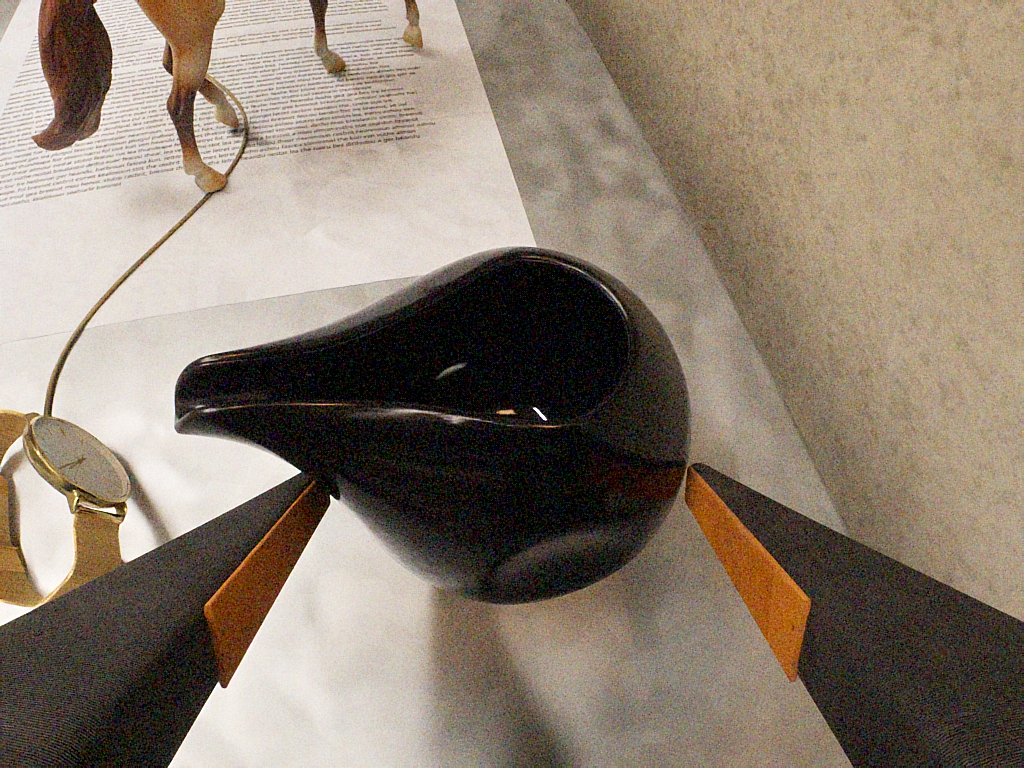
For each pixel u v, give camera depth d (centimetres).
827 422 24.6
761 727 17.9
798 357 25.8
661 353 14.1
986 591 17.7
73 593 9.1
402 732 17.3
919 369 19.3
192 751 16.5
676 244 27.5
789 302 25.7
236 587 10.0
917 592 9.0
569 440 12.3
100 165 28.0
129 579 9.6
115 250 25.4
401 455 12.4
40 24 18.8
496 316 20.2
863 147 19.7
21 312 23.6
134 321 23.7
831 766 17.3
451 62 33.4
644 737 17.6
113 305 24.0
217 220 26.6
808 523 11.8
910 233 18.6
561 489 12.5
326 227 26.7
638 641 19.0
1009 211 15.0
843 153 20.7
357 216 27.1
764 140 25.0
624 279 26.3
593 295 18.2
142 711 7.2
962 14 14.8
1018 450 16.0
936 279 17.9
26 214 26.2
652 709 18.0
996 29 14.0
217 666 9.4
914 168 17.8
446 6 36.5
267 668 17.9
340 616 18.8
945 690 6.7
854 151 20.2
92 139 28.9
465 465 12.4
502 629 19.0
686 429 14.8
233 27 34.3
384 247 26.3
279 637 18.4
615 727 17.7
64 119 21.7
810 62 21.2
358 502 12.9
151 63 32.3
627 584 19.9
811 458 22.6
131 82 31.4
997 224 15.4
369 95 31.5
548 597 16.1
